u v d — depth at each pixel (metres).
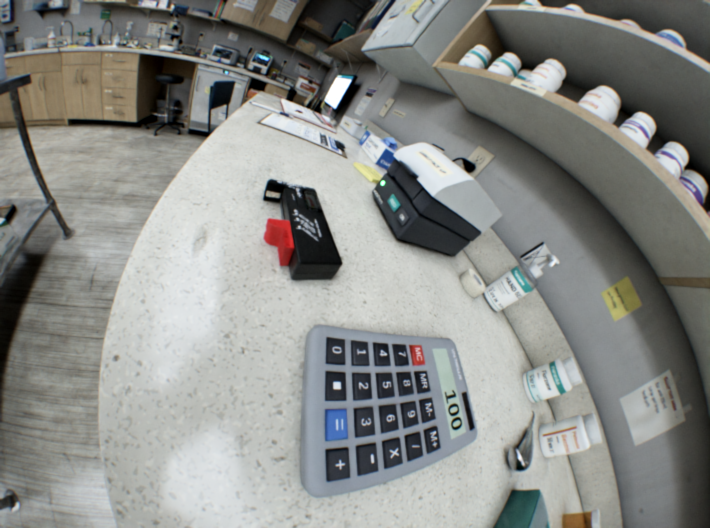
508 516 0.056
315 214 0.162
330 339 0.105
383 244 0.242
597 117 0.101
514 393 0.199
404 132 0.689
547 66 0.139
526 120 0.249
